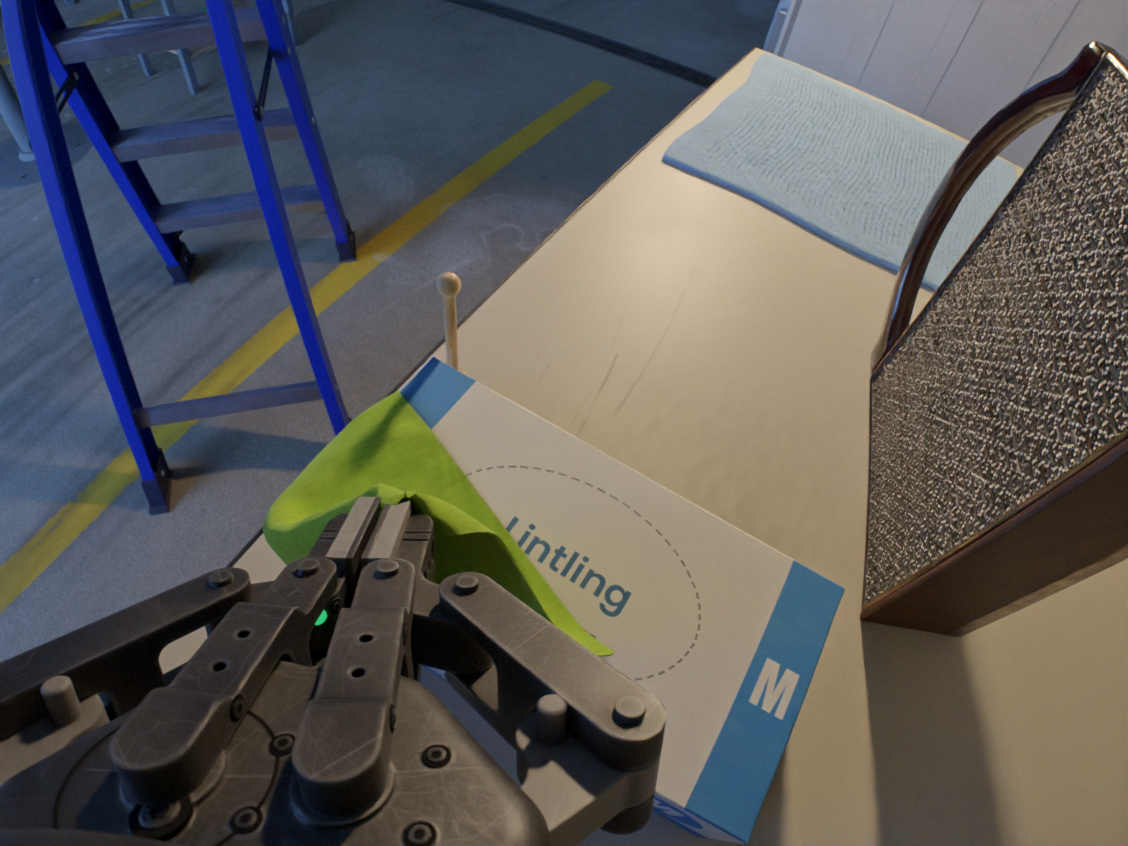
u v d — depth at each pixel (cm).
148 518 115.4
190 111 203.1
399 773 8.0
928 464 31.5
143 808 6.8
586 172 202.8
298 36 246.3
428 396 30.4
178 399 132.5
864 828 26.5
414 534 15.7
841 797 27.3
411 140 202.9
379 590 12.3
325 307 153.9
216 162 185.7
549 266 46.6
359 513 15.8
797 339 45.5
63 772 7.2
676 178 56.1
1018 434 24.0
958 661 32.1
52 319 140.9
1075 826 26.9
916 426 34.2
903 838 26.3
